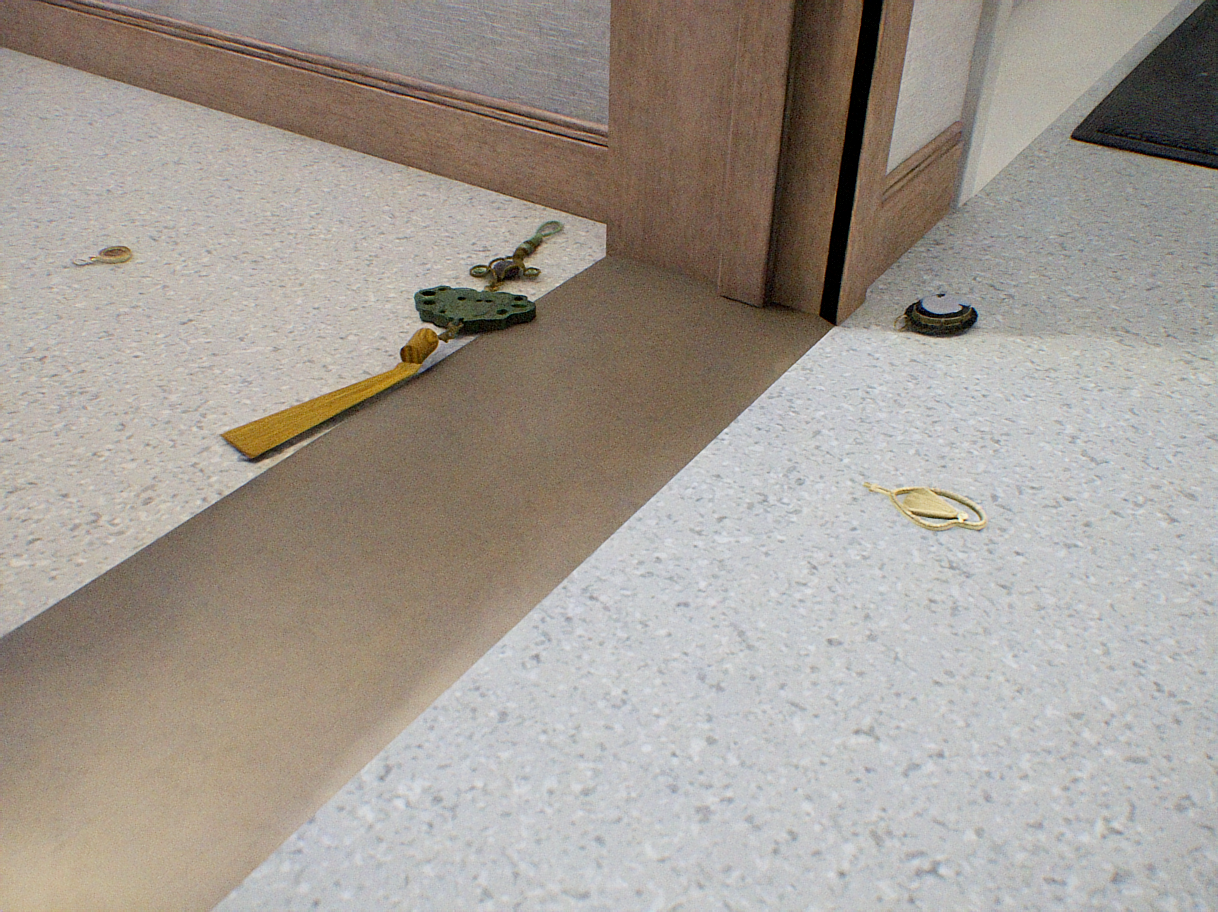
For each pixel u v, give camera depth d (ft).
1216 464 1.606
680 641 1.299
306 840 1.075
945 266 2.110
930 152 2.092
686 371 1.766
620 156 1.995
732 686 1.245
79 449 1.583
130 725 1.171
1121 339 1.896
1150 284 2.065
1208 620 1.345
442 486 1.513
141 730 1.166
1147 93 2.897
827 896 1.037
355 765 1.144
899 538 1.458
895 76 1.739
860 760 1.165
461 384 1.723
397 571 1.373
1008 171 2.505
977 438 1.648
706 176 1.916
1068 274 2.092
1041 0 3.718
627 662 1.271
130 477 1.533
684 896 1.034
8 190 2.314
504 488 1.512
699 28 1.796
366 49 2.399
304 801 1.104
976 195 2.390
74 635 1.275
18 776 1.116
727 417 1.674
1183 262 2.143
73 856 1.044
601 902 1.027
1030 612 1.350
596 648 1.288
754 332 1.871
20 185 2.336
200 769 1.127
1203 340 1.899
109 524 1.451
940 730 1.199
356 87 2.435
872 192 1.827
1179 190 2.434
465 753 1.162
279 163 2.461
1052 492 1.545
